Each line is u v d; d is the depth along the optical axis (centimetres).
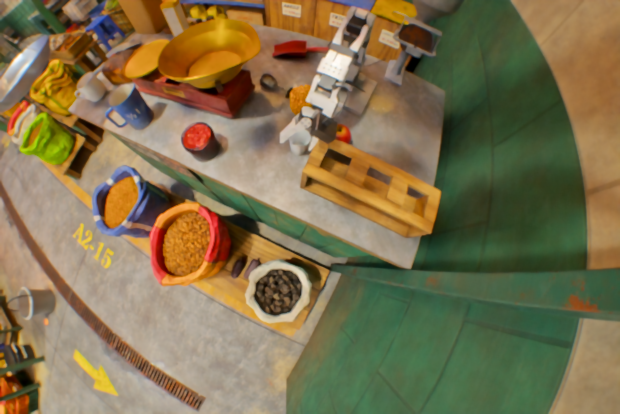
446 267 39.1
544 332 12.4
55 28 109.4
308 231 79.4
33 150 100.4
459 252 36.8
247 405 105.3
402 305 49.1
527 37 23.0
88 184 147.9
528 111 24.6
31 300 97.7
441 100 55.1
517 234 23.1
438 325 32.8
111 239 135.1
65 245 135.0
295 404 74.5
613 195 7.7
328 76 34.3
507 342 17.0
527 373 11.8
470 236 35.2
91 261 131.2
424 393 25.6
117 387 106.3
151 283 126.8
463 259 34.7
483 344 20.8
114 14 171.5
